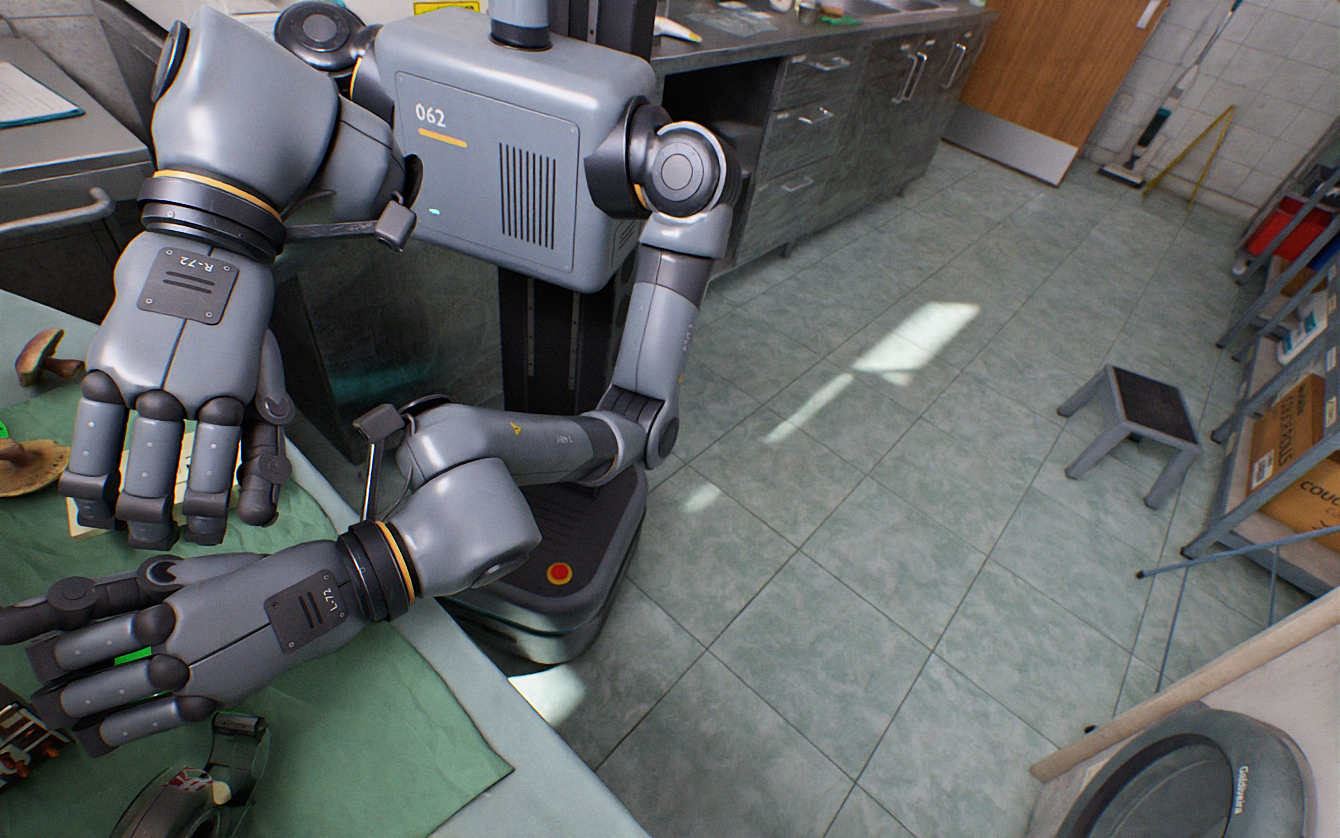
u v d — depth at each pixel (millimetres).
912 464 1963
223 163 321
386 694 417
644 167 654
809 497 1791
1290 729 781
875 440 2014
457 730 406
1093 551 1830
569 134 648
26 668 392
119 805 352
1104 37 3569
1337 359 1797
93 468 290
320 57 668
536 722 421
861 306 2591
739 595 1525
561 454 547
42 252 1273
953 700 1426
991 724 1401
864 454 1958
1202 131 4162
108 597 301
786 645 1453
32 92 921
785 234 2494
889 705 1392
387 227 392
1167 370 2645
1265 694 866
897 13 2349
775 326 2379
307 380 1348
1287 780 697
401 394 1419
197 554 462
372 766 385
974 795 1287
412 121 690
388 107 686
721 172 644
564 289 1012
